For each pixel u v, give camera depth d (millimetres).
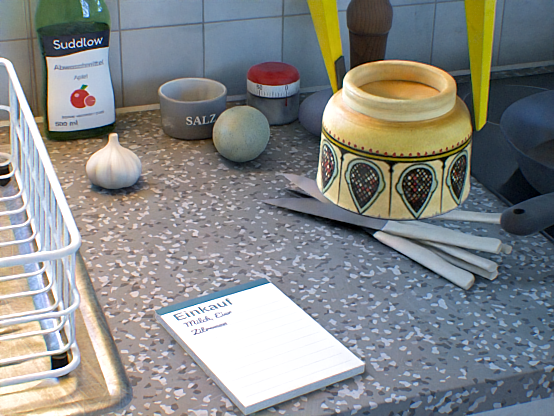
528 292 936
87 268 961
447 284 946
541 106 1209
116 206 1070
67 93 1185
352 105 600
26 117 953
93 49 1176
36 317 756
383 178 593
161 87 1230
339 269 966
